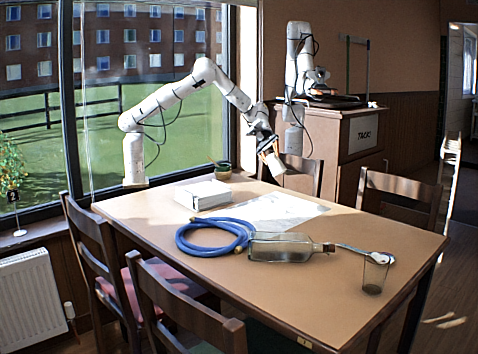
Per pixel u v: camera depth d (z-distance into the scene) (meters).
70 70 1.646
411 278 0.966
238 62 2.364
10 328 1.365
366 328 0.780
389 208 3.466
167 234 1.265
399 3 3.597
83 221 1.155
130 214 1.427
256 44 2.248
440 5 4.618
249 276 1.014
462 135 6.656
